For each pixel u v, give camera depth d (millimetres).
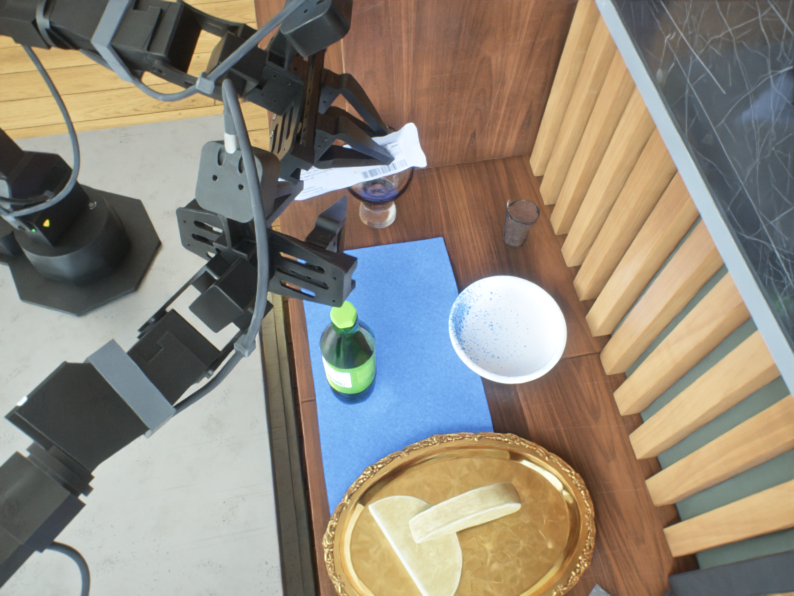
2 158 765
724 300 583
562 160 913
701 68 443
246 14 2049
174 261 943
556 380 868
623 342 802
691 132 465
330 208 535
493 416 843
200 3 2072
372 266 949
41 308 904
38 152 803
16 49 1962
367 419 837
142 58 500
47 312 901
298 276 522
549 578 742
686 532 720
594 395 858
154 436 818
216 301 444
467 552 759
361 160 586
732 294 570
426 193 1018
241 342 439
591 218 842
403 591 738
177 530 764
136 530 764
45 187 831
